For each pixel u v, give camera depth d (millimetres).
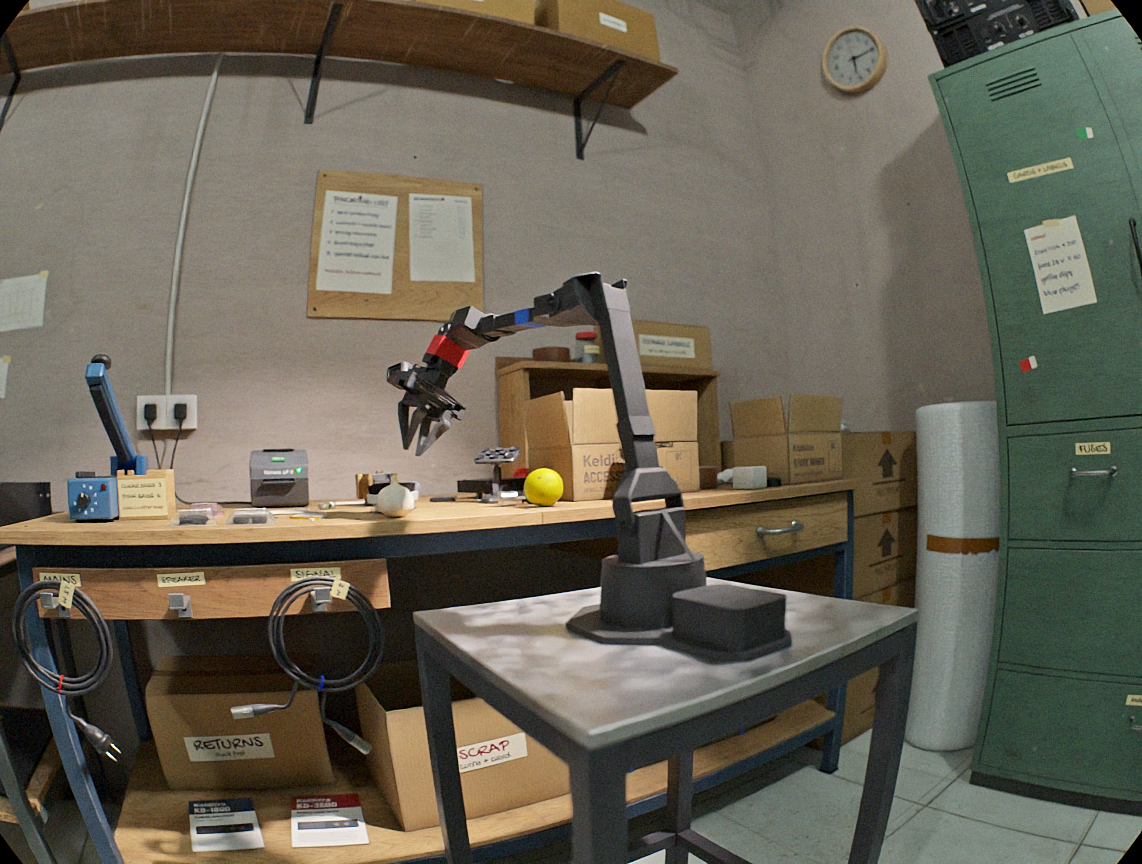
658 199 2228
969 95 1182
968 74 1165
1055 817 893
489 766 1122
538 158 1996
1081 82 867
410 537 992
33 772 766
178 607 717
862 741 1650
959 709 1417
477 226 1869
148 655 1336
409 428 1002
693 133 2347
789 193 2417
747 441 1553
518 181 1955
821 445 1505
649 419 787
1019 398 1190
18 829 787
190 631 1408
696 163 2338
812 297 2361
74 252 1271
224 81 1480
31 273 1197
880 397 2094
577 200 2059
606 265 2098
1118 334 931
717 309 2326
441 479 1790
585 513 1099
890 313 2031
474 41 1656
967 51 1168
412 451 1754
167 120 1396
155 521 888
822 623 673
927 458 1574
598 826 435
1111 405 961
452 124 1851
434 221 1802
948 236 1772
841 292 2228
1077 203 977
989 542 1420
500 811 1124
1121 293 910
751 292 2423
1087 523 1016
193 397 1428
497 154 1923
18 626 600
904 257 1951
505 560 1869
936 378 1873
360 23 1473
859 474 1688
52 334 1242
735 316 2370
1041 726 1047
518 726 550
